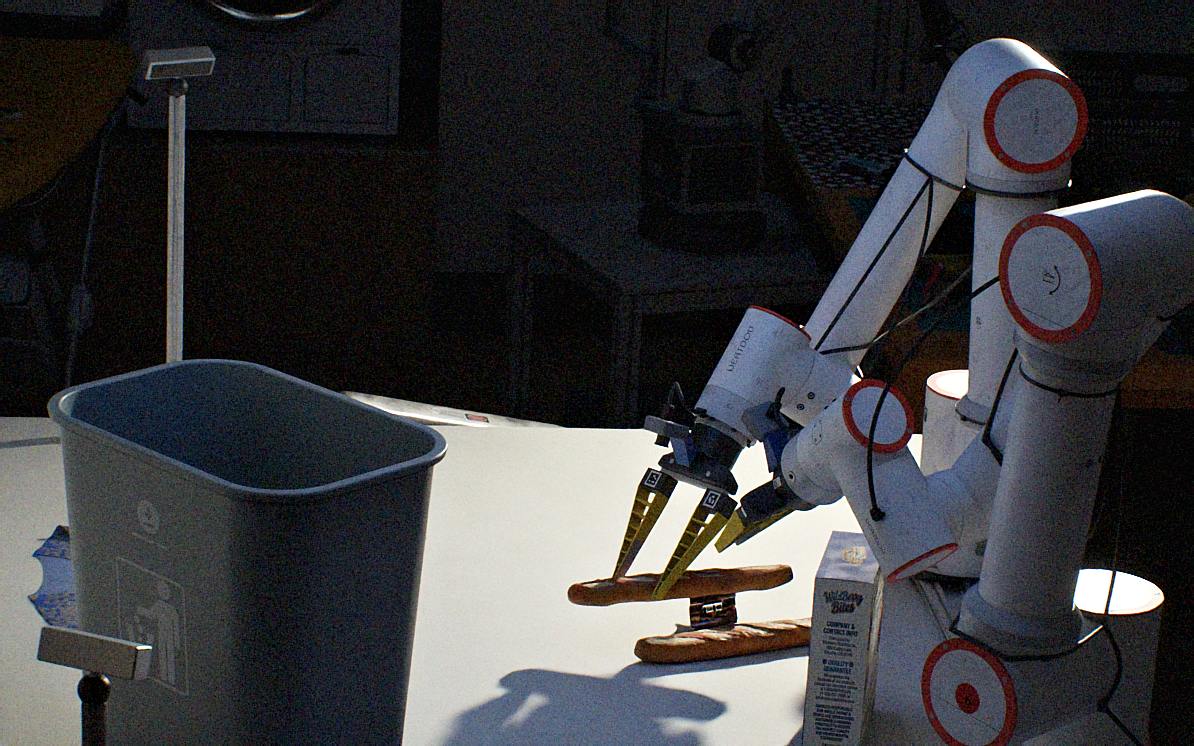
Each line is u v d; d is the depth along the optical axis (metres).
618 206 5.937
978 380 3.469
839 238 5.171
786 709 3.317
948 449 3.556
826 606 3.149
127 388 3.068
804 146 5.768
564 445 4.094
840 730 3.186
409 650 2.967
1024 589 2.874
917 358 4.555
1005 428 3.045
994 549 2.887
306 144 6.824
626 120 6.972
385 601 2.911
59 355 5.615
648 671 3.397
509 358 5.959
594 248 5.647
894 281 3.552
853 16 6.937
